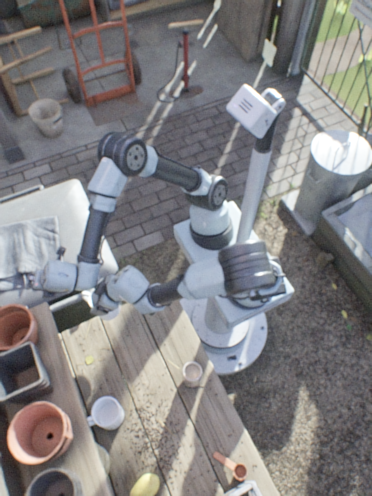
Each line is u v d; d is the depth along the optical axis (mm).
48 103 2994
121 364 1327
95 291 1167
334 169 2183
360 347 2241
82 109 3218
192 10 3958
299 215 2645
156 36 3732
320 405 2082
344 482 1905
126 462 1179
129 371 1315
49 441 849
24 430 827
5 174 2866
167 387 1290
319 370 2174
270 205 2743
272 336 2270
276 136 3083
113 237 2605
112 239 2594
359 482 1906
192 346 1360
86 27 3797
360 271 2258
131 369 1319
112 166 1071
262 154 1084
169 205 2737
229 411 1254
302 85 3395
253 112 903
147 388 1288
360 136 2548
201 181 1401
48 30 3767
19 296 1381
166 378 1305
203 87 3366
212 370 1319
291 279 2455
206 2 4033
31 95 3299
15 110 3106
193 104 3258
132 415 1246
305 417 2051
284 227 2651
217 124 3145
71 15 3429
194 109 3231
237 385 2130
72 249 1471
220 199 1495
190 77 3432
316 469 1932
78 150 2992
